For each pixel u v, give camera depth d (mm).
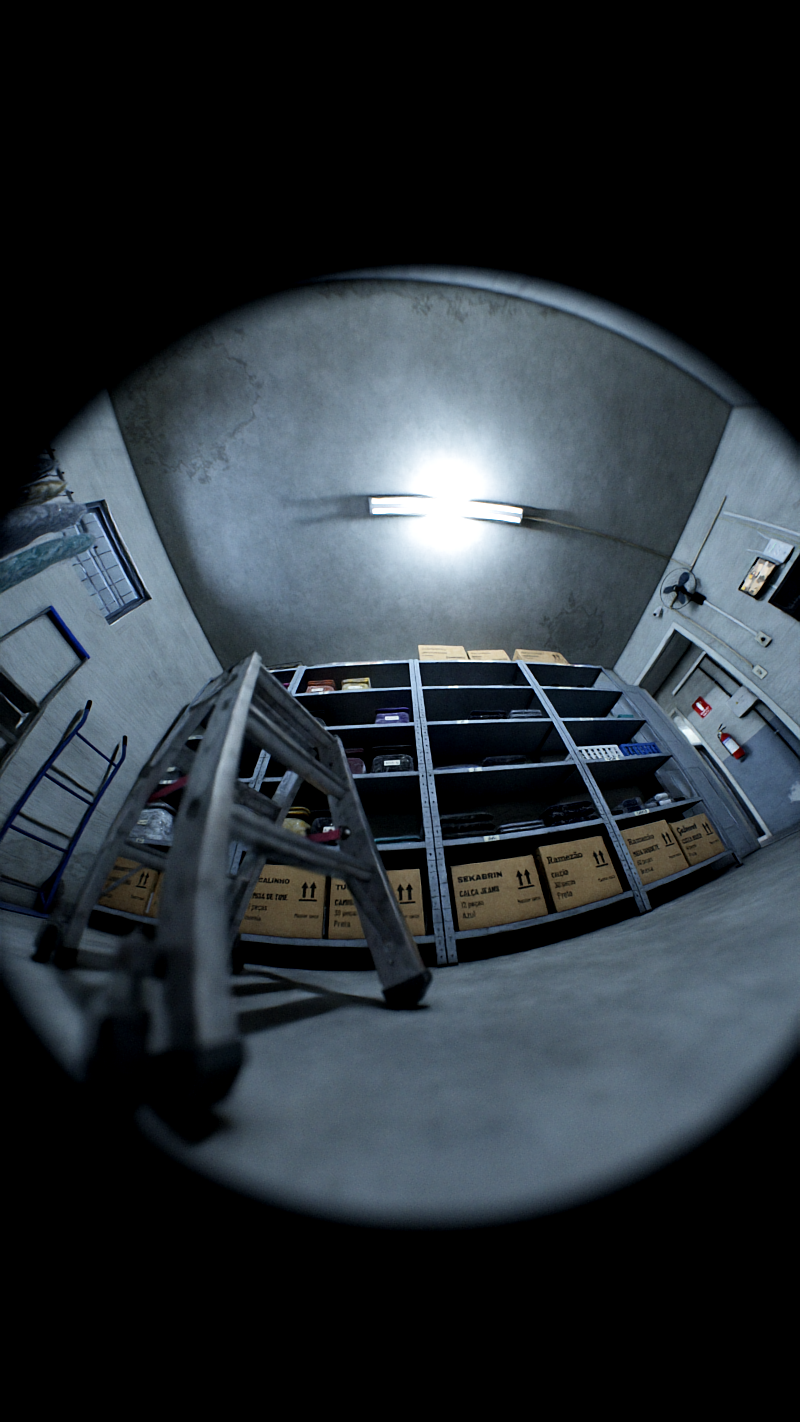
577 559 1870
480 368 800
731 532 1110
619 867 1093
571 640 2571
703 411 712
